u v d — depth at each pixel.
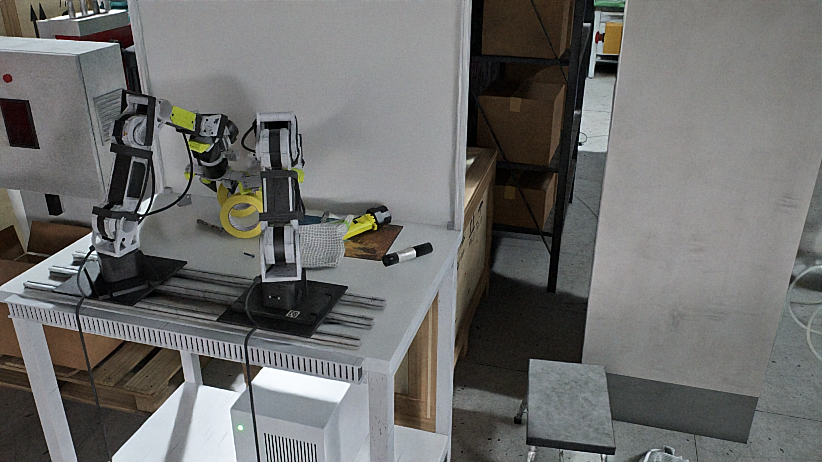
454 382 2.701
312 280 1.597
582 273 3.511
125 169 1.501
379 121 1.802
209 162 1.724
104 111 2.342
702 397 2.369
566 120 2.974
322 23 1.740
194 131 1.645
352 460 1.976
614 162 2.128
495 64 3.945
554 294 3.314
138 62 1.918
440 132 1.765
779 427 2.471
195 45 1.868
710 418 2.393
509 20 2.939
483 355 2.865
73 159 2.348
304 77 1.813
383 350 1.345
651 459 2.250
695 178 2.080
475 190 2.616
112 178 1.515
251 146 1.945
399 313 1.468
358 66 1.758
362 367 1.341
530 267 3.568
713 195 2.086
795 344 2.942
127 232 1.502
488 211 3.098
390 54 1.721
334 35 1.743
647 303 2.286
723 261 2.158
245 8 1.783
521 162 3.174
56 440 1.735
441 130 1.762
